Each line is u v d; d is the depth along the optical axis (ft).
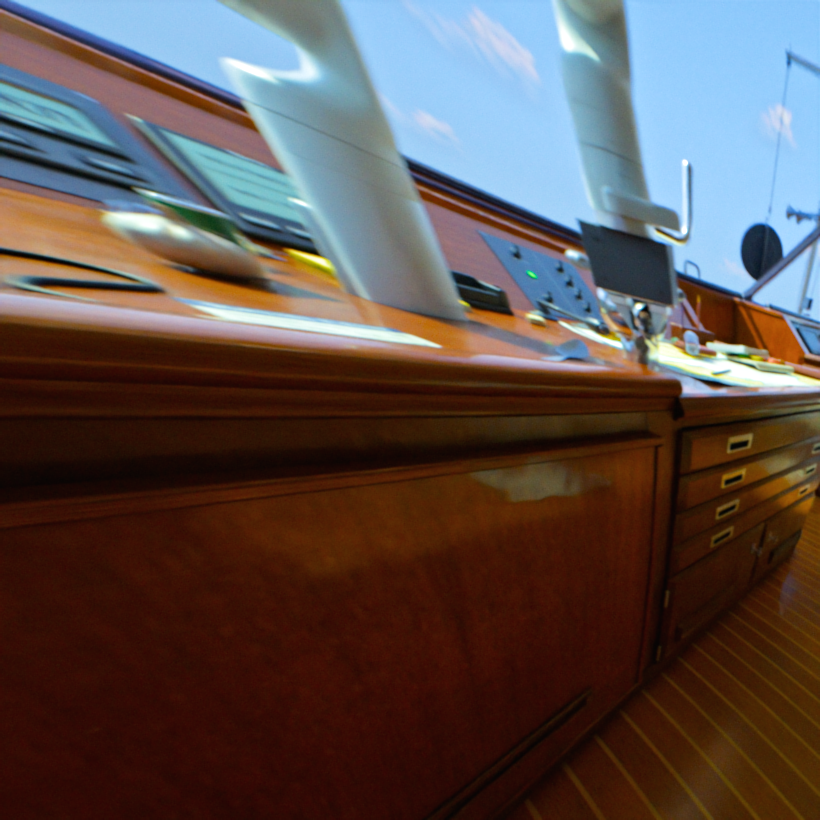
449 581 1.294
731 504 2.631
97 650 0.925
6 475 0.816
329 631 1.149
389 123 1.694
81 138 2.043
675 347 3.343
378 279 1.800
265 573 1.002
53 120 2.031
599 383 1.332
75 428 0.825
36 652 0.886
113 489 0.843
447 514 1.180
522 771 2.210
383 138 1.688
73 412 0.811
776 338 6.647
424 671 1.415
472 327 1.923
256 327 0.904
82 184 2.008
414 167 3.425
